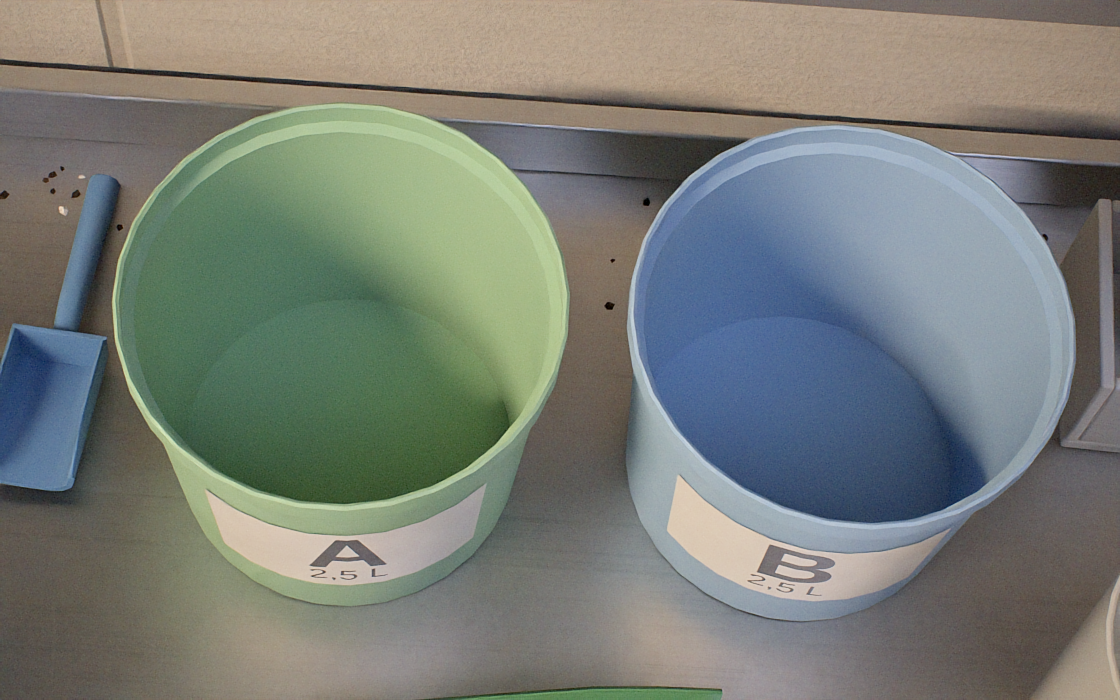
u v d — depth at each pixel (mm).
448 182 880
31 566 925
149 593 923
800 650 930
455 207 892
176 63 1001
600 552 943
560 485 954
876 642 934
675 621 932
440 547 881
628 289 996
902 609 941
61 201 996
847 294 967
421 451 954
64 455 935
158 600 922
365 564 867
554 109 986
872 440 969
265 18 965
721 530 858
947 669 931
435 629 924
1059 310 849
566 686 917
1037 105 1004
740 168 871
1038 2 509
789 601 907
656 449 861
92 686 905
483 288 925
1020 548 955
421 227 919
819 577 870
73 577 924
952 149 990
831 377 981
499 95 1014
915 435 971
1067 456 975
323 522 815
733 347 984
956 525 856
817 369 982
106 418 954
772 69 985
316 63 996
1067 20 515
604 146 995
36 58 1002
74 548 929
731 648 929
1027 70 978
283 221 914
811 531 807
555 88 1007
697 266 917
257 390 961
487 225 884
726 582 910
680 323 954
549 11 951
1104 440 965
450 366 971
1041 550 956
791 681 924
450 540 879
